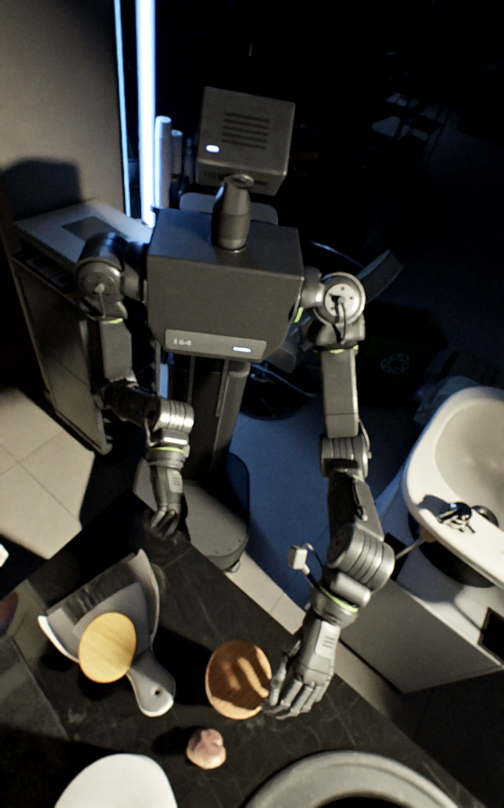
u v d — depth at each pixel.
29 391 2.079
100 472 1.857
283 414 2.203
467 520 0.844
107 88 1.295
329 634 0.546
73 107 1.244
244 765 0.617
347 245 2.950
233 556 1.462
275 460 2.030
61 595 0.725
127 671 0.627
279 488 1.935
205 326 0.779
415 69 6.122
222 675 0.591
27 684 0.622
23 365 2.178
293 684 0.525
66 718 0.622
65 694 0.640
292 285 0.708
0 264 2.672
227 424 1.325
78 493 1.780
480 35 7.024
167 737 0.625
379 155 2.444
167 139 1.463
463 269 3.505
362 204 2.886
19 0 1.002
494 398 1.080
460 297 3.218
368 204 2.764
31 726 0.592
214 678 0.587
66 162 1.321
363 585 0.549
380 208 4.034
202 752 0.587
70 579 0.743
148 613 0.724
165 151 1.489
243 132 0.536
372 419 2.290
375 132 2.666
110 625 0.653
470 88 7.264
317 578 1.698
